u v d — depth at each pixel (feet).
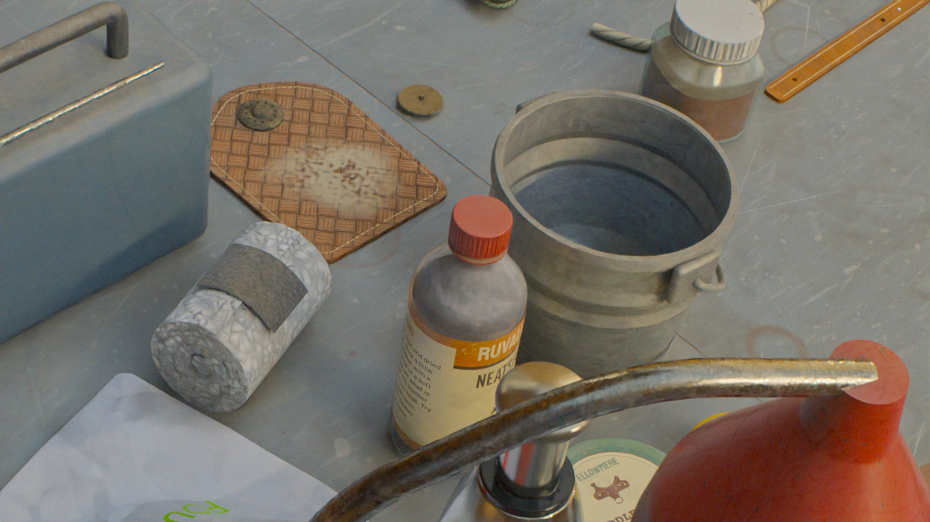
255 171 4.417
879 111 4.711
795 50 4.831
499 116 4.600
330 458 3.952
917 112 4.720
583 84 4.690
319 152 4.467
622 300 3.802
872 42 4.877
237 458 3.924
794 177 4.540
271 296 3.888
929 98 4.758
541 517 3.213
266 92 4.582
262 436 3.977
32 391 4.016
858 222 4.462
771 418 2.474
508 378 3.106
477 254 3.502
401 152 4.482
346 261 4.283
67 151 3.764
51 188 3.805
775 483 2.434
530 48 4.760
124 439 3.906
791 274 4.343
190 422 3.947
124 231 4.056
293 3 4.813
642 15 4.871
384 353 4.128
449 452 2.308
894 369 2.343
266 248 3.949
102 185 3.904
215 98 4.582
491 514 3.230
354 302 4.211
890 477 2.407
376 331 4.164
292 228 4.314
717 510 2.499
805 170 4.557
